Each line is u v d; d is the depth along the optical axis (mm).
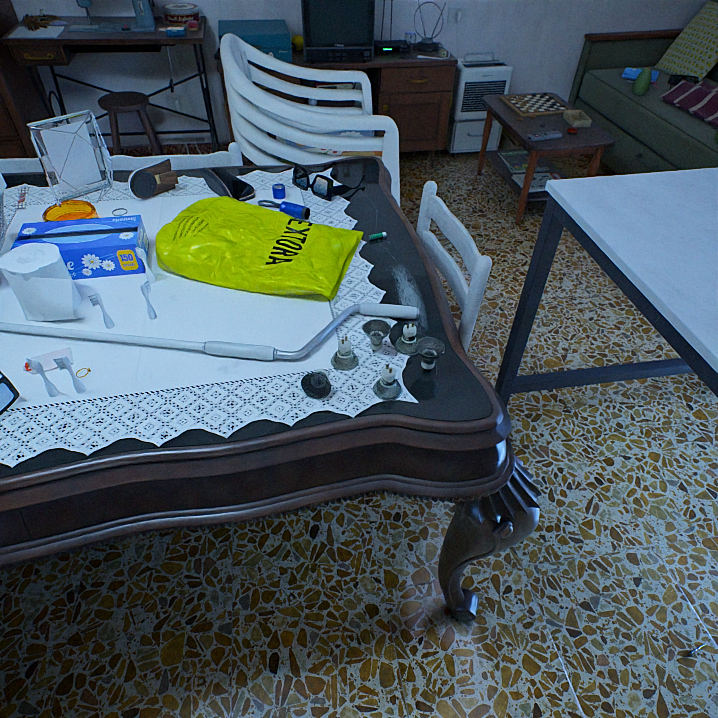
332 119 1638
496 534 970
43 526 790
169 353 940
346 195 1389
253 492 838
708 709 1261
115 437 802
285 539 1538
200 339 968
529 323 1515
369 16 2716
